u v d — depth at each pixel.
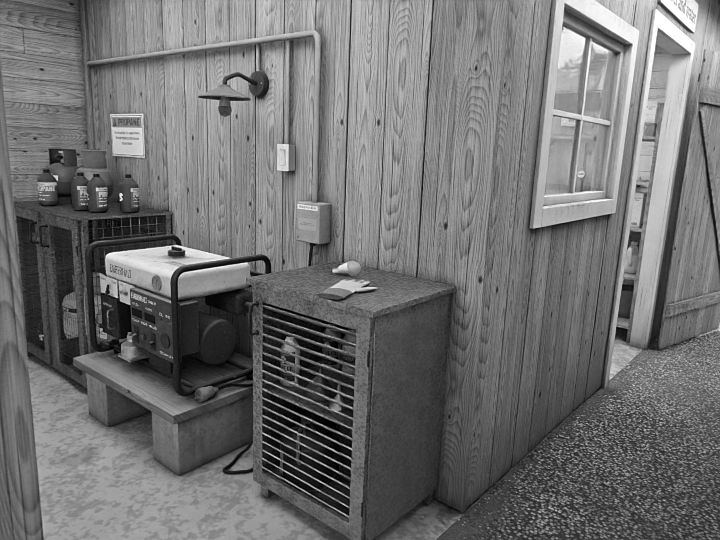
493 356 2.127
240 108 2.680
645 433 2.859
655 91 4.831
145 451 2.504
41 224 3.120
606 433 2.843
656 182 3.929
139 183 3.358
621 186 3.038
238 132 2.713
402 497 2.011
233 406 2.490
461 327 2.041
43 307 3.216
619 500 2.287
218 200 2.889
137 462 2.415
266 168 2.621
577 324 2.847
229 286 2.491
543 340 2.508
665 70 4.762
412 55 2.035
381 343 1.755
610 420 2.986
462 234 1.986
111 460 2.423
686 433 2.877
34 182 3.462
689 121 4.078
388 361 1.801
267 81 2.524
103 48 3.413
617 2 2.538
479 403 2.099
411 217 2.135
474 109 1.892
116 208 3.237
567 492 2.328
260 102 2.586
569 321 2.742
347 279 2.067
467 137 1.922
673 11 3.198
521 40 1.887
